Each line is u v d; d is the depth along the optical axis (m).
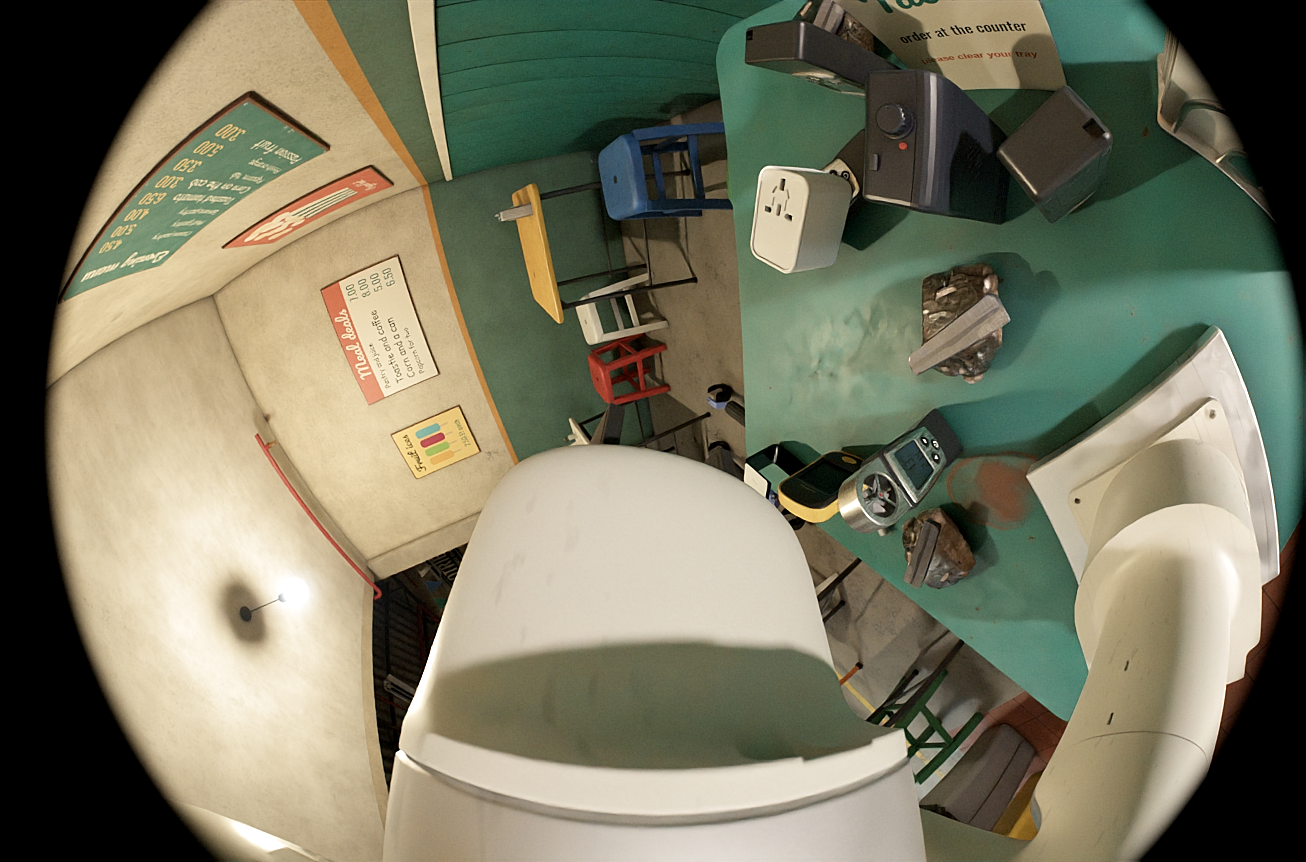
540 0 0.300
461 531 2.526
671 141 1.140
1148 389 0.090
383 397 1.862
